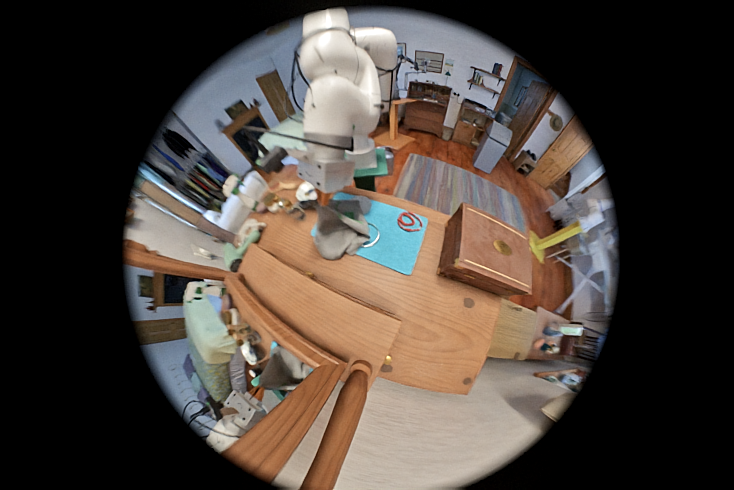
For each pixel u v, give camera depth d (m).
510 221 1.216
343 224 0.329
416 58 0.684
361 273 0.319
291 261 0.349
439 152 1.708
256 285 0.247
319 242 0.338
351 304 0.218
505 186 1.407
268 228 0.401
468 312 0.261
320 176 0.159
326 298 0.225
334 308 0.218
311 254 0.348
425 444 0.071
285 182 0.473
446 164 1.592
